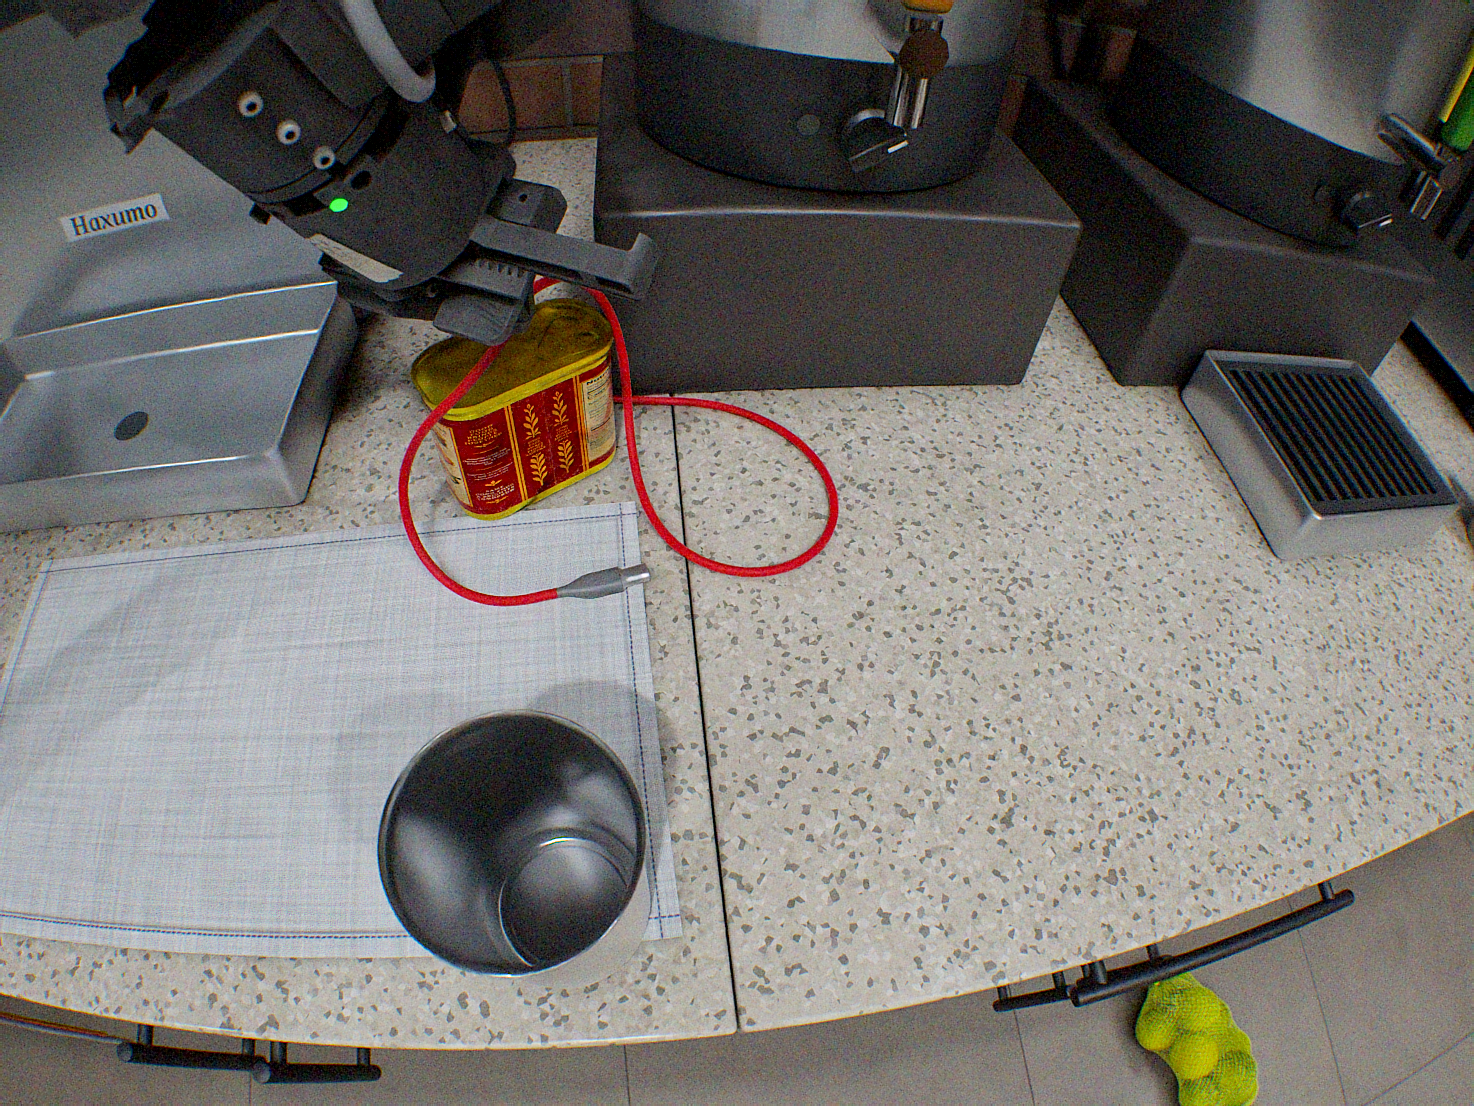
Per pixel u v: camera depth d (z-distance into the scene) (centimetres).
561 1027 25.5
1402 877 111.0
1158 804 32.0
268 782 29.8
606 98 45.4
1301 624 38.7
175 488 36.6
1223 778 32.8
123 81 13.0
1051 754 33.5
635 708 33.6
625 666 34.9
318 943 25.9
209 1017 23.5
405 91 15.1
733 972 27.5
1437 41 29.3
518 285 22.9
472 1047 24.7
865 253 39.5
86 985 23.0
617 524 39.8
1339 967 101.6
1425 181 32.3
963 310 43.4
